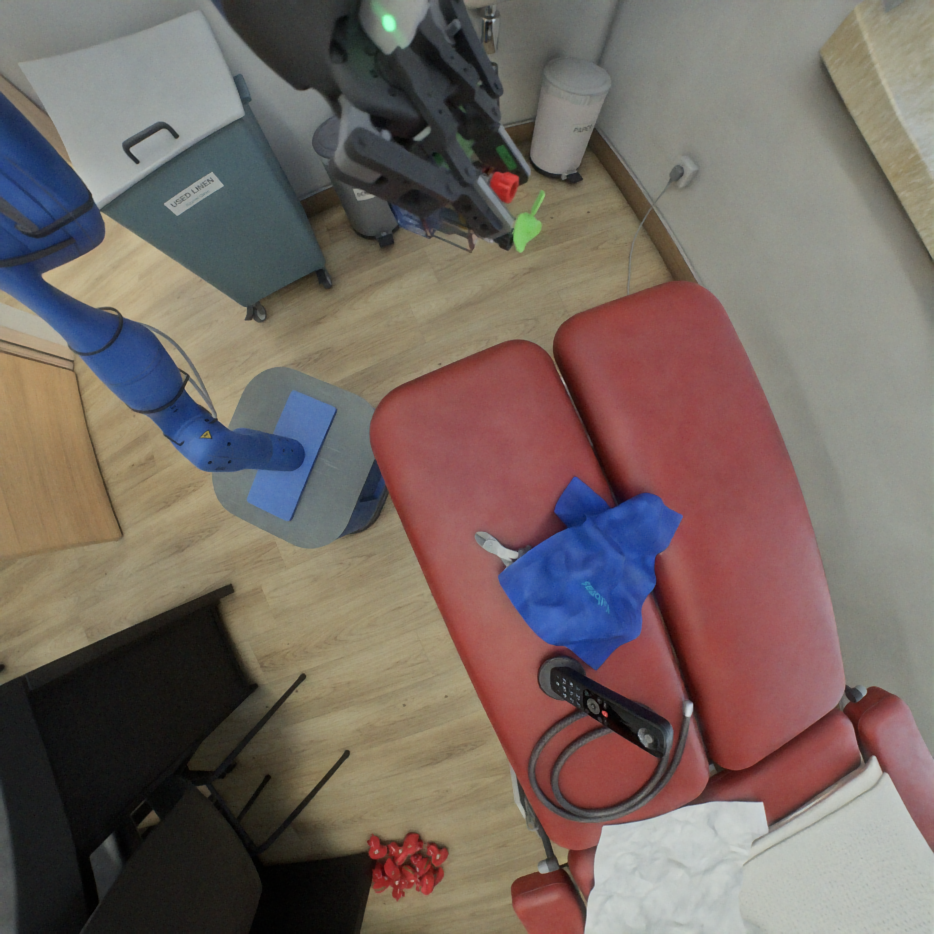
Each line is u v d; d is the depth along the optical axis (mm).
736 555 459
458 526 465
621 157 1057
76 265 1171
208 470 518
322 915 812
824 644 453
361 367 1132
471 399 473
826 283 639
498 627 459
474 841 1060
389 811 1068
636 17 664
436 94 108
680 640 484
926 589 620
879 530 720
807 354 782
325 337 1137
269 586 1104
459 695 1086
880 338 566
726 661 455
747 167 667
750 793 447
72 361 1142
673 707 454
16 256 162
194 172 526
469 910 1043
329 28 72
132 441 1129
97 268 1167
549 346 1130
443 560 466
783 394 915
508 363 475
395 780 1073
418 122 116
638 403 470
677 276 1115
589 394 489
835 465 816
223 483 820
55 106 458
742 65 539
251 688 1055
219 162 539
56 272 1172
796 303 748
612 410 476
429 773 1074
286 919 822
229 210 672
